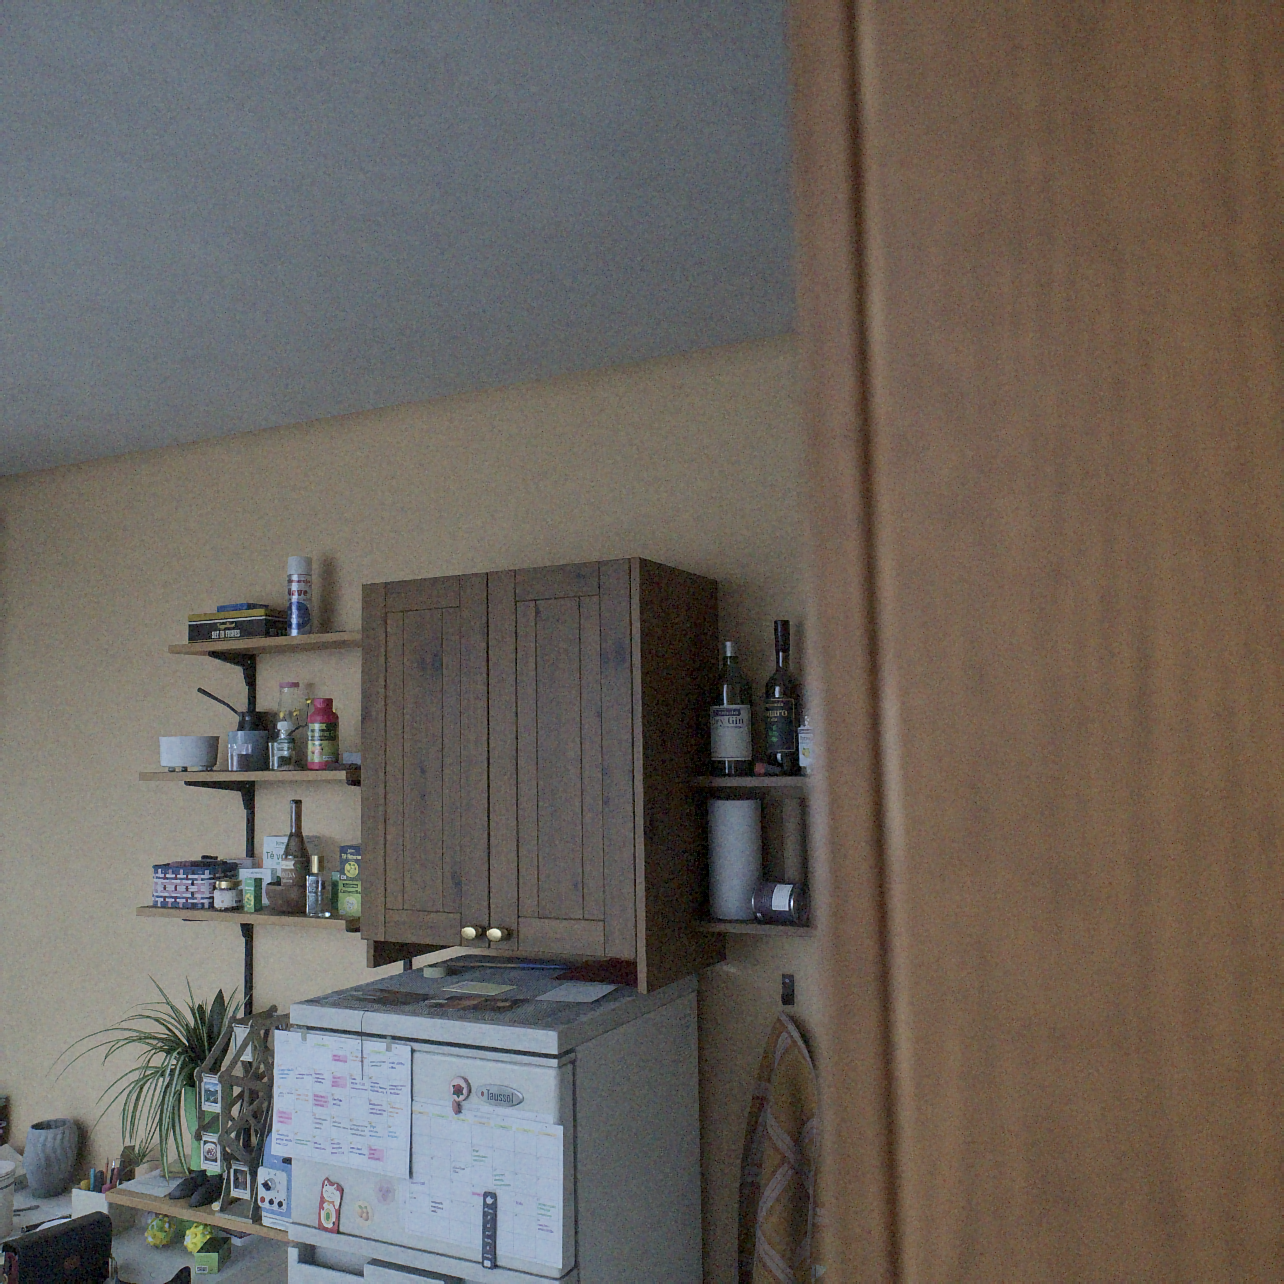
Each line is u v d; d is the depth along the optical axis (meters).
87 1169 3.128
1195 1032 0.128
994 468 0.142
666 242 1.959
